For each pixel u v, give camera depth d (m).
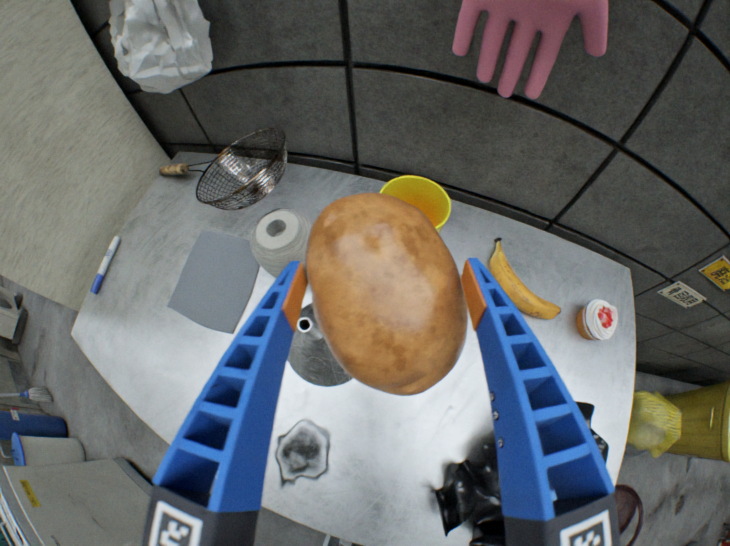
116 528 0.340
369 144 0.405
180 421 0.277
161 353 0.320
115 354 0.315
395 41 0.231
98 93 0.287
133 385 0.295
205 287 0.366
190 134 0.499
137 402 0.283
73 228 0.349
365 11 0.203
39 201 0.242
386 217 0.099
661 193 0.218
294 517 0.227
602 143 0.226
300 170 0.462
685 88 0.090
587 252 0.370
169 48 0.204
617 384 0.268
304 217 0.320
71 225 0.341
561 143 0.262
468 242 0.384
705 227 0.189
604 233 0.351
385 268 0.095
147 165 0.515
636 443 0.611
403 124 0.346
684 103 0.104
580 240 0.397
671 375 0.779
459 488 0.212
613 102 0.173
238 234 0.406
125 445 0.834
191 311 0.348
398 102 0.314
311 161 0.490
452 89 0.268
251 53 0.282
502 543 0.149
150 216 0.442
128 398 0.284
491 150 0.328
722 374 0.471
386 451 0.267
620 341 0.297
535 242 0.381
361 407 0.292
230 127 0.451
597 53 0.113
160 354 0.319
